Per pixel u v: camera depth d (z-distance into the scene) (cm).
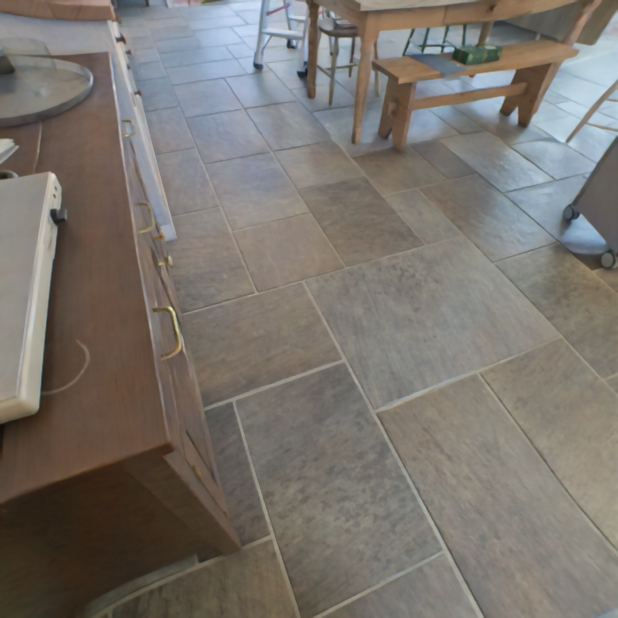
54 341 42.8
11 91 86.1
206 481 70.4
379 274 164.5
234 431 119.4
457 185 209.3
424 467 113.2
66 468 34.0
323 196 201.0
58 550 52.6
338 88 293.0
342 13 204.7
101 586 75.8
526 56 221.9
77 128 76.0
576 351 140.6
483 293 158.2
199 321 146.7
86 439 35.8
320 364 135.1
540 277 164.8
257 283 160.0
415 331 145.1
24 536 44.9
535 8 214.8
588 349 140.8
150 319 45.4
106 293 47.6
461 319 149.2
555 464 113.5
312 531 102.0
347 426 120.9
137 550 67.4
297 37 288.4
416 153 230.9
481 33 292.6
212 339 141.4
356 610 90.8
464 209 195.3
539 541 100.5
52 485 33.5
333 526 102.8
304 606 91.1
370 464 113.5
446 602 92.0
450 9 195.7
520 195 204.6
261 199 198.4
